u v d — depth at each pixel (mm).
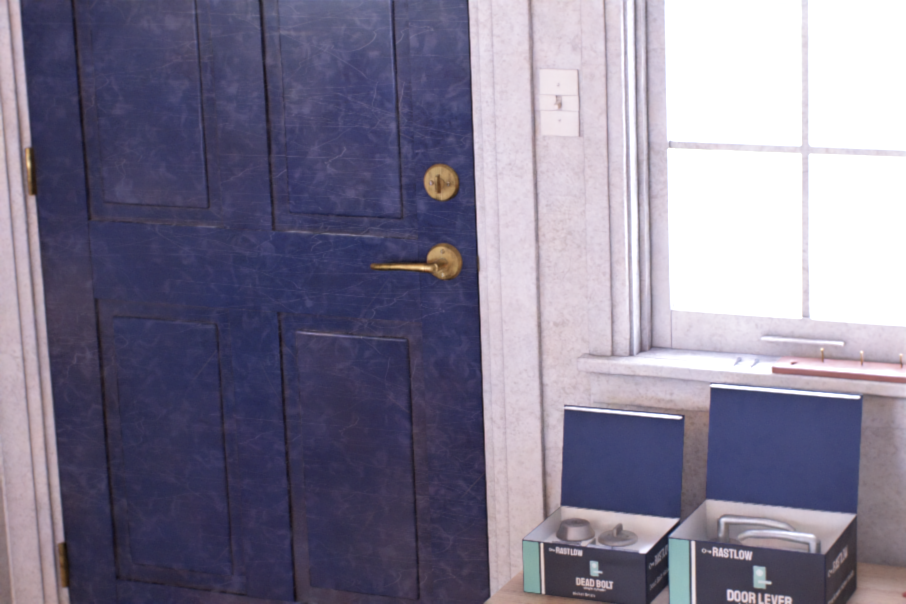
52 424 4457
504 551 4105
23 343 4425
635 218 3884
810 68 3750
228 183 4170
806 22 3729
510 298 3974
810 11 3728
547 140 3896
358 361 4152
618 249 3879
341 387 4179
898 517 3801
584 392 3979
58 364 4417
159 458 4379
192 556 4401
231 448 4315
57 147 4300
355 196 4075
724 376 3824
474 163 3968
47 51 4259
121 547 4473
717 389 3737
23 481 4495
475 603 4168
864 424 3772
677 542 3585
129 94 4214
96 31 4211
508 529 4091
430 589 4212
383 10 3967
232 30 4092
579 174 3887
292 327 4199
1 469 4533
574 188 3897
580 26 3824
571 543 3761
